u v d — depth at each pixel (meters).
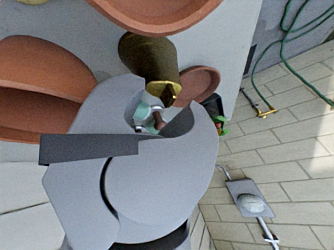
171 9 0.079
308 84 0.869
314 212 0.802
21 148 0.298
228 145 1.150
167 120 0.414
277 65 1.076
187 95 0.277
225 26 0.152
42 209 0.277
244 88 1.178
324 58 0.929
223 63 0.211
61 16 0.115
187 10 0.075
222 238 1.029
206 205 1.142
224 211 1.060
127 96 0.058
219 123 0.308
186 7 0.076
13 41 0.108
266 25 0.725
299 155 0.892
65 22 0.120
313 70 0.946
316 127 0.876
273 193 0.923
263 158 0.996
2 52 0.091
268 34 0.785
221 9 0.134
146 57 0.131
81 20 0.120
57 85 0.088
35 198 0.279
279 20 0.711
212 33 0.157
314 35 0.860
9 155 0.276
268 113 0.976
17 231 0.236
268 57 0.983
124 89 0.061
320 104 0.889
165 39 0.148
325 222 0.771
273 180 0.937
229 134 1.164
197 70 0.192
